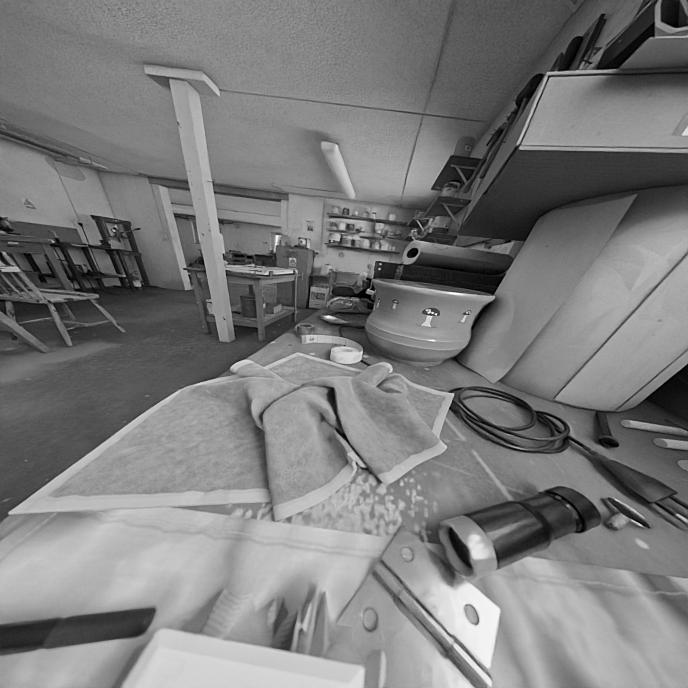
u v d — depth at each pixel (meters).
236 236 7.200
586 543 0.126
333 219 3.308
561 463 0.182
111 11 0.905
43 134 2.184
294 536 0.111
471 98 1.144
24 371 1.301
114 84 1.325
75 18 0.947
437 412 0.224
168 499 0.119
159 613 0.083
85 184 3.127
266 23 0.901
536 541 0.107
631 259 0.202
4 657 0.071
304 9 0.840
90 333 1.890
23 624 0.073
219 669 0.062
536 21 0.789
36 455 0.836
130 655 0.074
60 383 1.238
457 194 1.688
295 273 2.543
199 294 1.966
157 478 0.129
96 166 2.871
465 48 0.909
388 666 0.078
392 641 0.083
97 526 0.106
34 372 1.303
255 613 0.084
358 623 0.086
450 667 0.079
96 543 0.100
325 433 0.171
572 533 0.130
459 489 0.148
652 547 0.128
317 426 0.173
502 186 0.220
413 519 0.127
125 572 0.093
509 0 0.741
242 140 1.808
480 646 0.084
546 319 0.252
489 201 0.265
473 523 0.109
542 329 0.264
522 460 0.180
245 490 0.129
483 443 0.193
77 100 1.537
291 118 1.460
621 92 0.134
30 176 2.651
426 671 0.078
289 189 2.969
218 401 0.195
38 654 0.072
